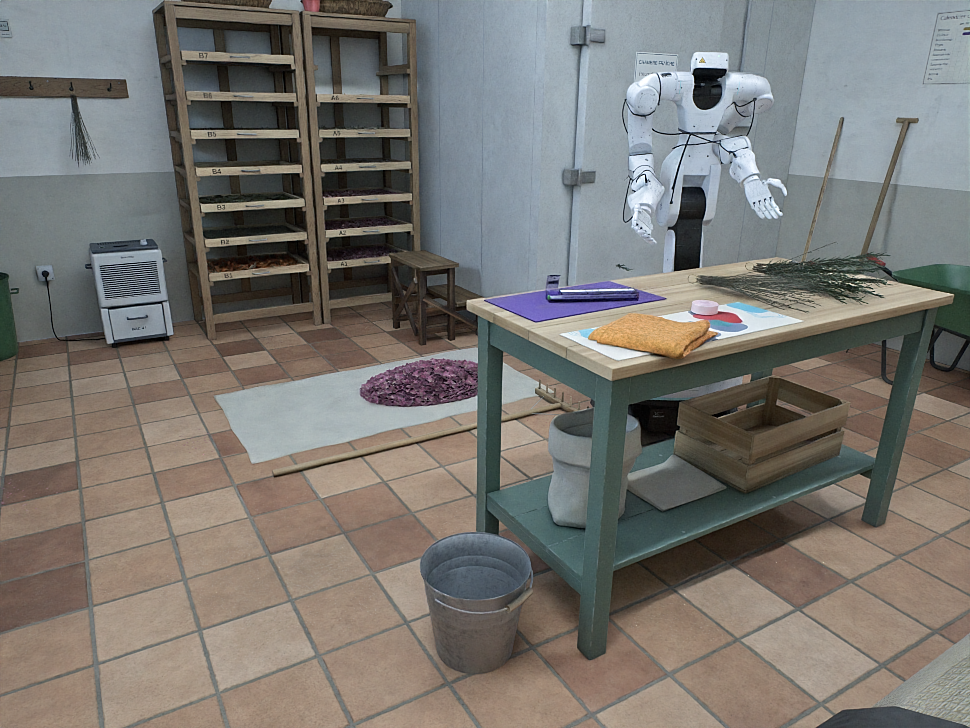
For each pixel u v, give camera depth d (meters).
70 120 3.957
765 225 4.659
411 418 3.193
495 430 2.102
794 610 1.997
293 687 1.711
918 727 0.133
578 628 1.822
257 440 2.967
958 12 3.622
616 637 1.885
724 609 1.996
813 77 4.362
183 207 4.333
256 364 3.842
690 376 1.672
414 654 1.819
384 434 3.039
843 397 3.489
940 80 3.747
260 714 1.634
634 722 1.625
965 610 2.004
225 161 4.381
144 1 3.962
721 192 4.355
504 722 1.621
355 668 1.771
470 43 4.015
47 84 3.835
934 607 2.014
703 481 2.204
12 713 1.630
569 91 3.579
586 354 1.569
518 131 3.748
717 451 2.237
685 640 1.878
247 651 1.822
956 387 3.633
